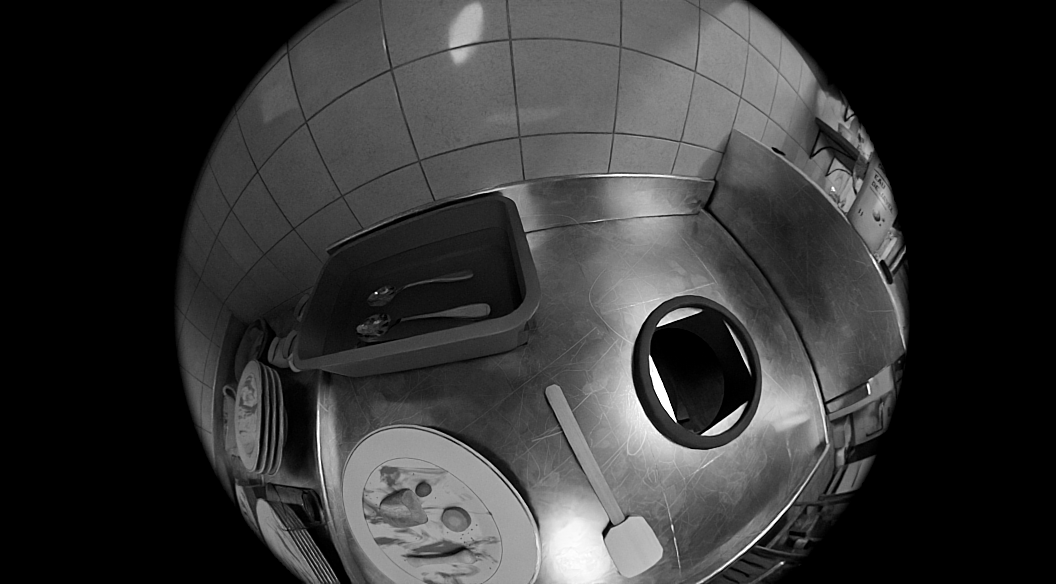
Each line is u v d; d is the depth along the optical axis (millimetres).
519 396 231
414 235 283
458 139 230
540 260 342
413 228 274
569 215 369
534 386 237
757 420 175
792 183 160
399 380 241
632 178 321
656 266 328
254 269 196
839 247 101
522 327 216
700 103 202
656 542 116
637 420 207
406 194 272
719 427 185
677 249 350
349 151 175
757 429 168
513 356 258
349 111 129
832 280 128
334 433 187
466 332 167
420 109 175
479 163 270
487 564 109
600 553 121
